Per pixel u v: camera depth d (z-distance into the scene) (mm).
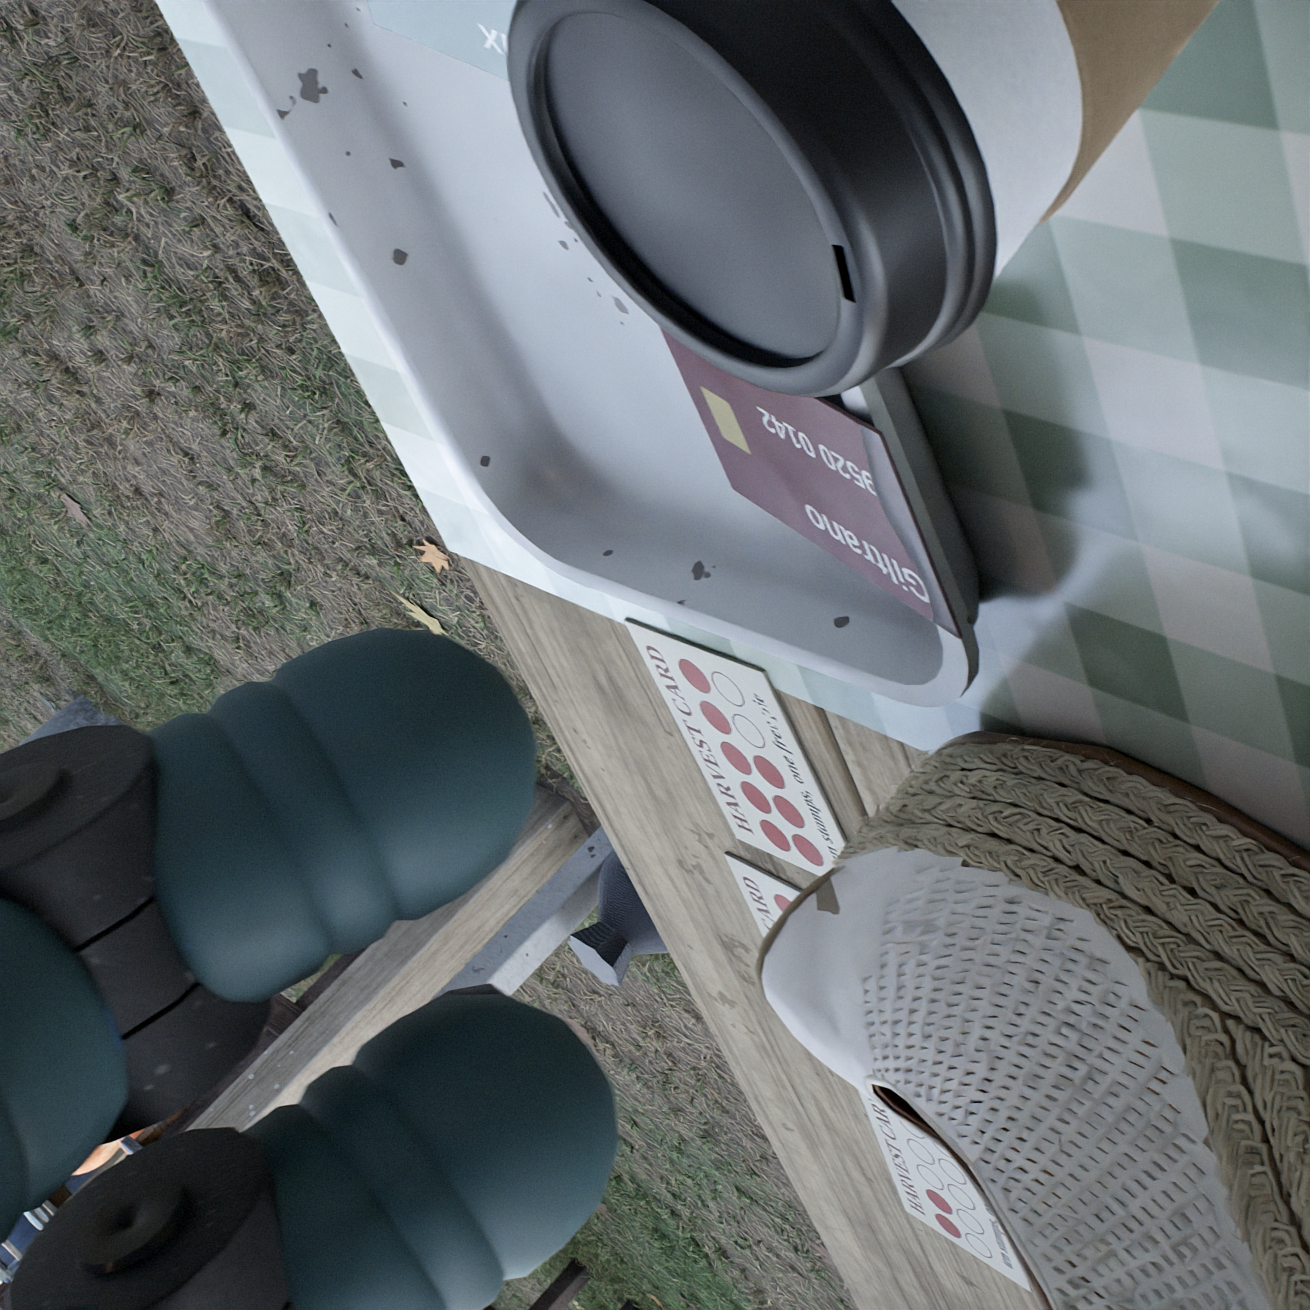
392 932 3163
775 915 719
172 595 3939
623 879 2100
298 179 599
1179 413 410
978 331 436
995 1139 465
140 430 3437
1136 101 274
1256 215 363
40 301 3363
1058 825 496
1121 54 262
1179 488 425
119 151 2750
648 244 284
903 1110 518
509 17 466
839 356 263
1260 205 361
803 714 607
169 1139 117
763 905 721
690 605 563
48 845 103
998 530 479
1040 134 256
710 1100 3744
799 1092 828
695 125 258
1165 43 271
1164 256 385
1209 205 369
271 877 108
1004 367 438
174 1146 117
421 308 573
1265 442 399
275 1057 3080
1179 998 465
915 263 251
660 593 571
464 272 566
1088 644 484
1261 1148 444
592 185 284
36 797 108
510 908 3204
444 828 110
